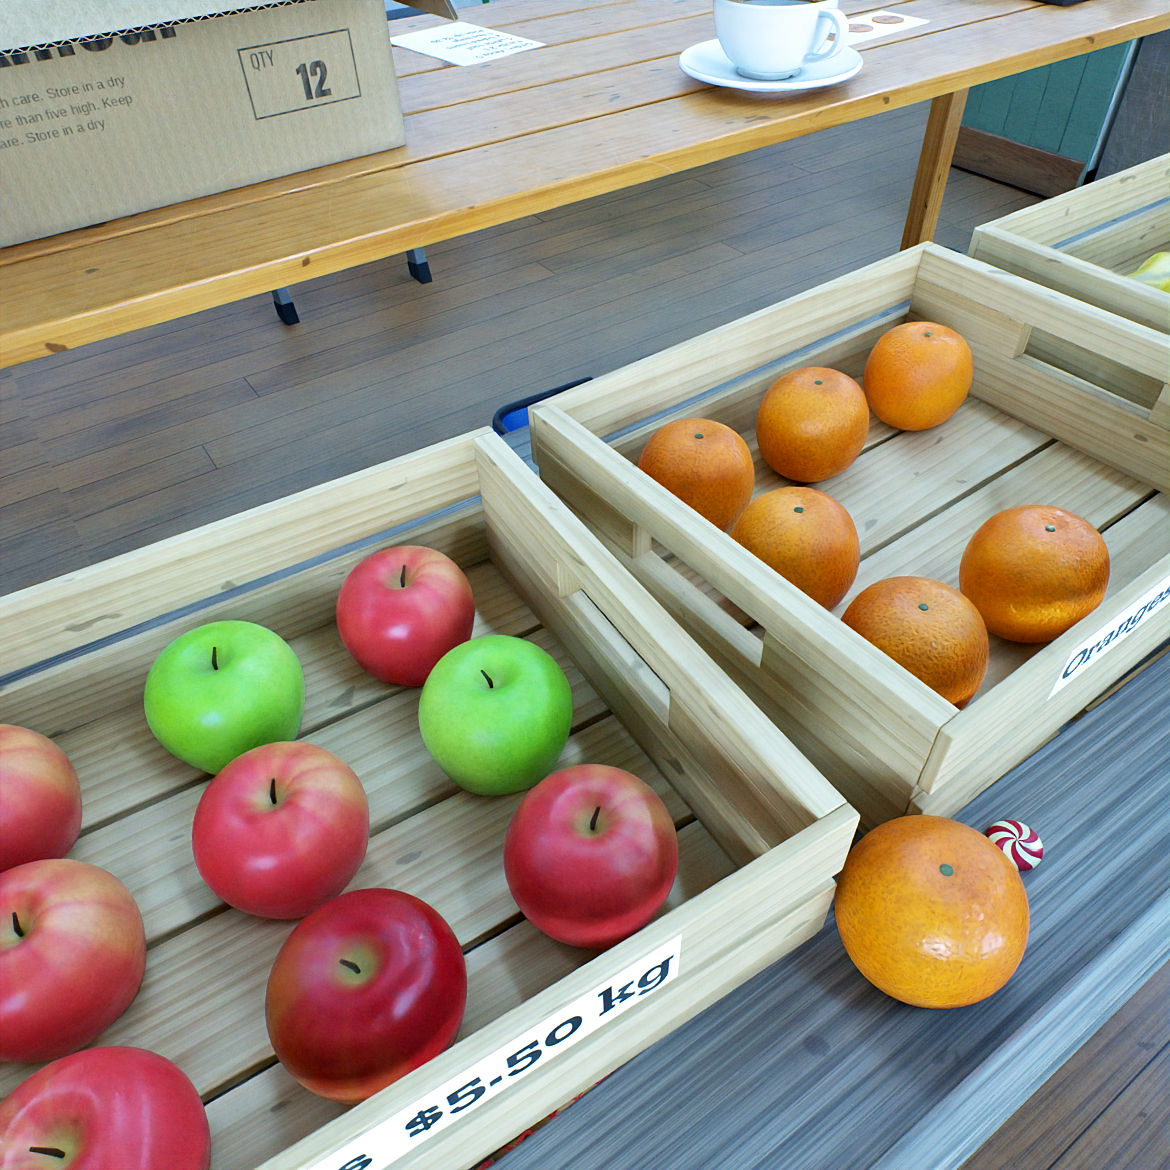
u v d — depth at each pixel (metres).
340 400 2.020
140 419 1.988
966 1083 0.322
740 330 0.590
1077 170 2.594
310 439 1.913
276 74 0.596
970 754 0.377
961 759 0.373
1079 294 0.639
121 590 0.444
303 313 2.326
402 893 0.345
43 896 0.341
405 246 0.580
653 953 0.295
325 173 0.640
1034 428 0.652
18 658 0.437
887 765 0.389
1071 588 0.458
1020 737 0.417
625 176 0.645
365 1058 0.304
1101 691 0.473
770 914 0.337
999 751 0.407
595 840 0.354
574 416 0.543
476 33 0.910
